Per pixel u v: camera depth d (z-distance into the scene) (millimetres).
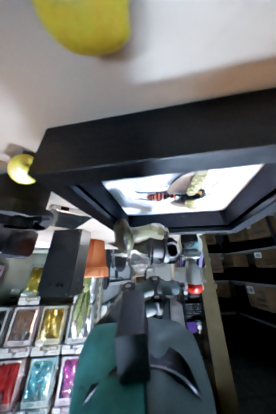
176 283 141
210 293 1828
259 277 3013
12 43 52
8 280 1076
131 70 59
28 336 871
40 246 520
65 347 871
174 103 71
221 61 57
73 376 818
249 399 1854
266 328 2812
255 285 2639
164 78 62
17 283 1075
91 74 60
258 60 56
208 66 58
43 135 88
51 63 57
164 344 79
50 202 177
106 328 91
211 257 3395
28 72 60
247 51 54
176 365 71
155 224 152
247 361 2611
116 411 57
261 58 56
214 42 52
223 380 1484
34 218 148
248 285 2781
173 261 350
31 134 87
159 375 65
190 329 1665
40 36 50
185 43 52
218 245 3980
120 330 64
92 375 73
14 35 50
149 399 59
